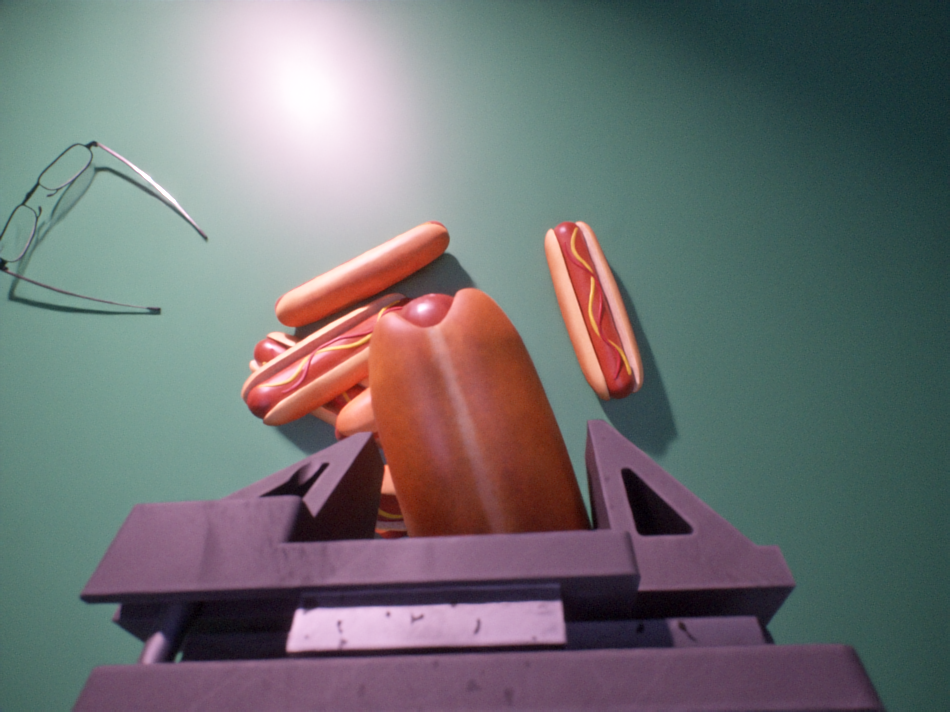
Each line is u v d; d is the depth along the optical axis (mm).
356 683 65
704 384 403
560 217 429
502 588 75
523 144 442
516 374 124
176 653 76
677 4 471
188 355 403
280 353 374
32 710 353
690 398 400
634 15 468
